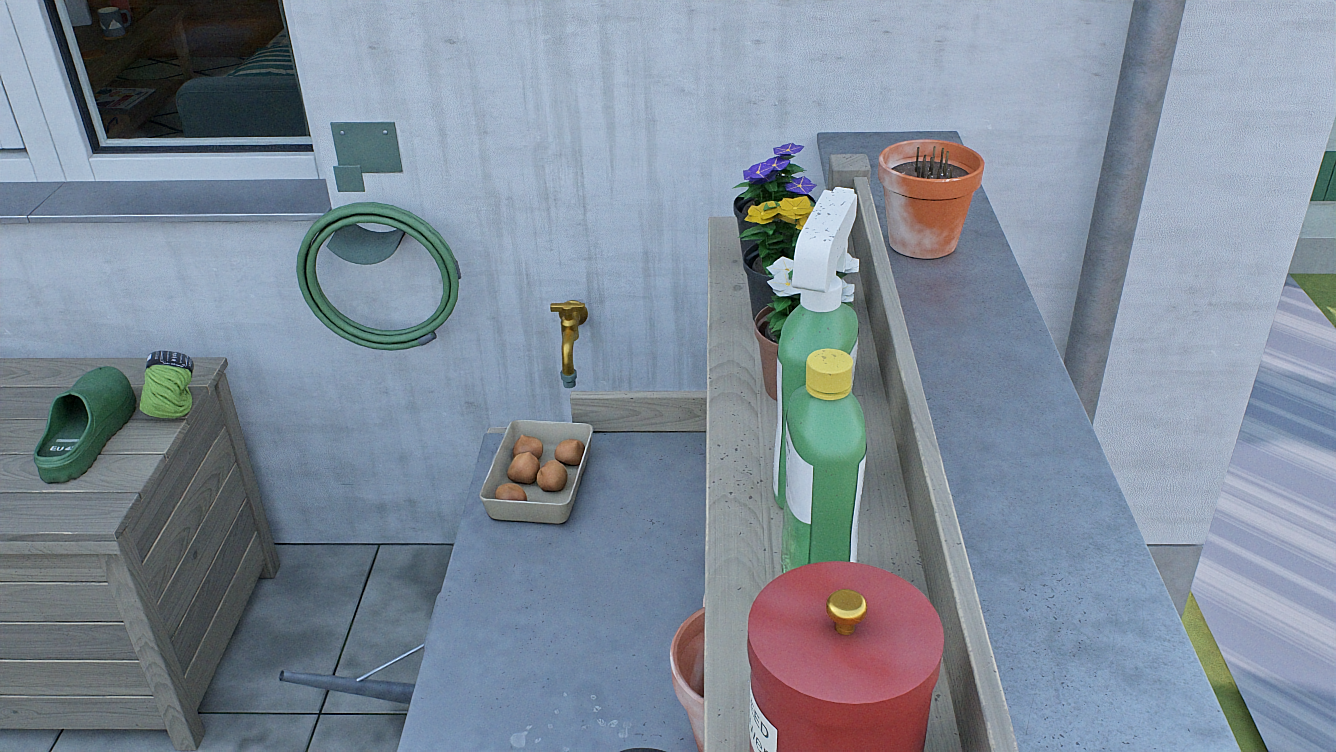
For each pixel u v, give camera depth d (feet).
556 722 3.926
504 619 4.330
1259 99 6.813
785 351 2.912
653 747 3.832
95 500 6.491
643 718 3.932
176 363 6.939
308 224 7.435
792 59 6.755
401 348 7.614
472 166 7.182
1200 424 8.116
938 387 4.717
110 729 7.511
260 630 8.211
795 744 2.231
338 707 7.619
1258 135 6.935
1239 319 7.640
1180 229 7.291
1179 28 6.308
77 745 7.411
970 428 4.481
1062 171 7.096
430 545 8.914
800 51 6.728
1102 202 6.889
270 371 8.078
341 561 8.786
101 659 6.960
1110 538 3.944
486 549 4.654
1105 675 3.448
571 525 4.763
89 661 6.956
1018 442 4.401
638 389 8.079
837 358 2.547
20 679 7.059
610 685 4.055
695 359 7.928
